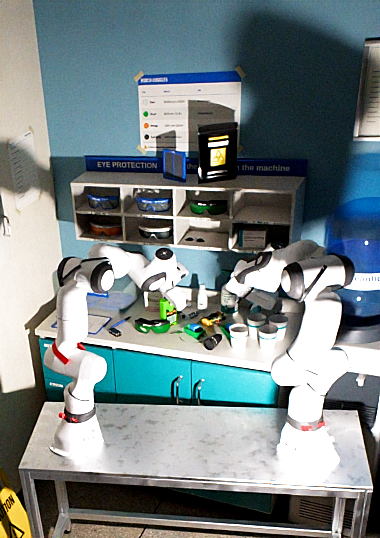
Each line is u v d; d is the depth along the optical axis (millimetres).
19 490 3635
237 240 2985
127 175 3102
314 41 2539
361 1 2412
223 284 3223
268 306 2805
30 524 2865
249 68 2687
